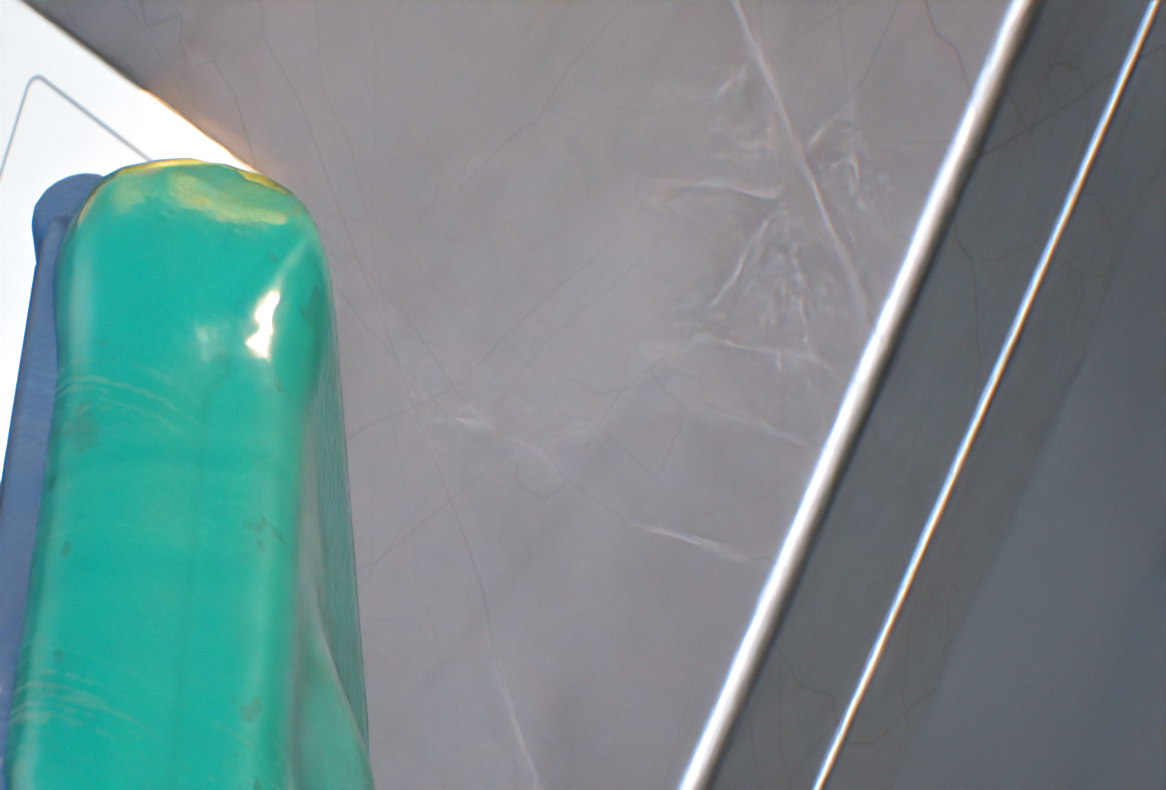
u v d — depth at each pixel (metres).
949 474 0.329
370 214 0.343
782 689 0.318
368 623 0.340
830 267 0.308
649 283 0.320
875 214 0.305
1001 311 0.320
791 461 0.309
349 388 0.344
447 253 0.336
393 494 0.339
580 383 0.325
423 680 0.335
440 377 0.336
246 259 0.121
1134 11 0.314
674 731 0.315
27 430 0.116
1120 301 0.367
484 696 0.330
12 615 0.109
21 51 0.374
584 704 0.322
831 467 0.307
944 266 0.305
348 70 0.346
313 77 0.349
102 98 0.365
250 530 0.112
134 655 0.106
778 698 0.318
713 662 0.313
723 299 0.315
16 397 0.122
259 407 0.117
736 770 0.318
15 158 0.374
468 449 0.333
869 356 0.305
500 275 0.332
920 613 0.337
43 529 0.112
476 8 0.336
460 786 0.331
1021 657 0.393
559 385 0.327
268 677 0.107
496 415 0.331
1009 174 0.307
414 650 0.336
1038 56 0.301
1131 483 0.397
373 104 0.344
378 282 0.342
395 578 0.338
